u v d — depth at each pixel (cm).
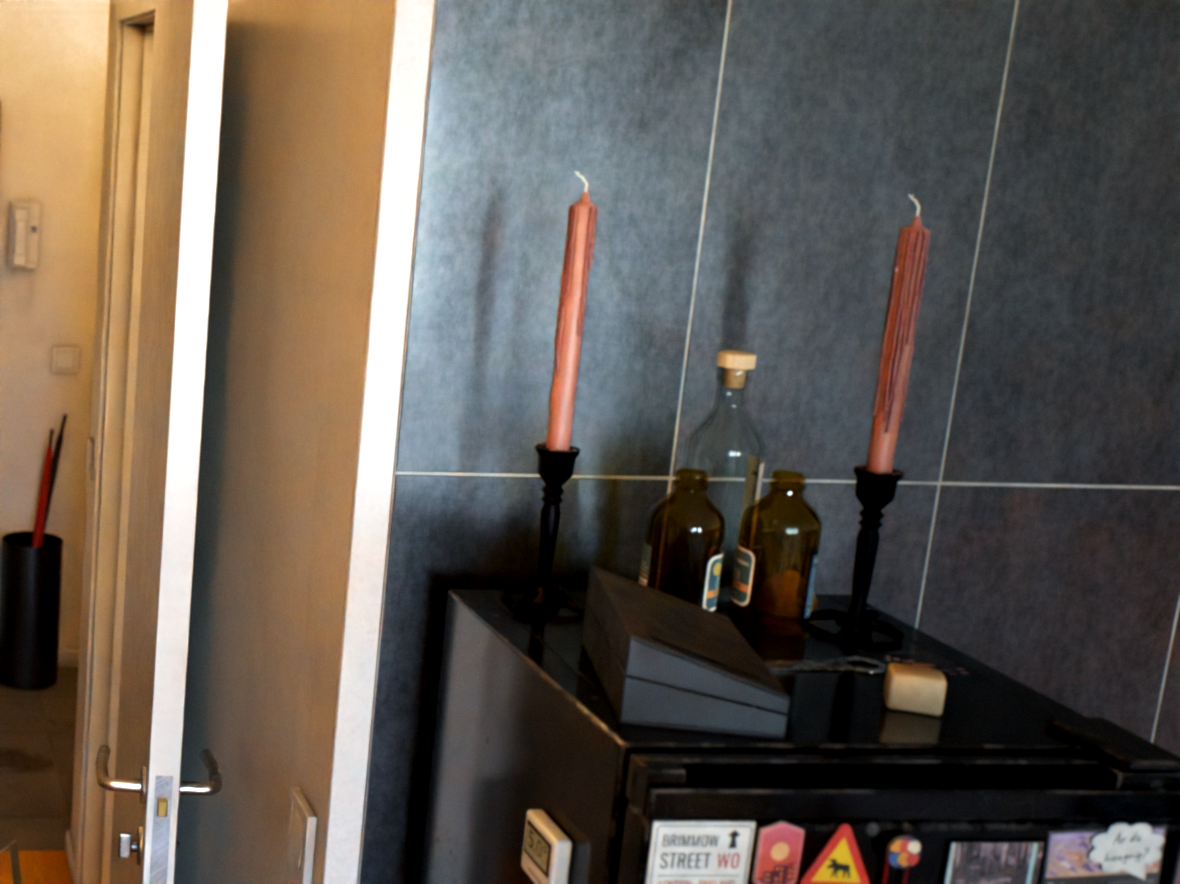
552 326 170.4
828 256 171.0
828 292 171.8
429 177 166.2
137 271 361.3
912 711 136.4
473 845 158.6
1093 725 132.8
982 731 132.8
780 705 128.9
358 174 174.0
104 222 376.0
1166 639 183.4
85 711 384.6
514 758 148.9
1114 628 182.7
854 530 177.8
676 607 145.3
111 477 372.2
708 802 122.8
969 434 176.4
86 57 513.2
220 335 243.7
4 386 533.7
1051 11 167.1
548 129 166.0
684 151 167.5
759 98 166.9
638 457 174.2
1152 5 167.8
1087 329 174.9
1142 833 125.9
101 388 368.2
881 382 152.6
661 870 123.4
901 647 153.7
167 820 209.2
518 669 148.3
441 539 174.5
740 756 126.2
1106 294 174.2
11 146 517.3
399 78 163.7
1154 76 169.4
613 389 172.4
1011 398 175.9
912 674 136.3
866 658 149.1
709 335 171.9
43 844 421.3
